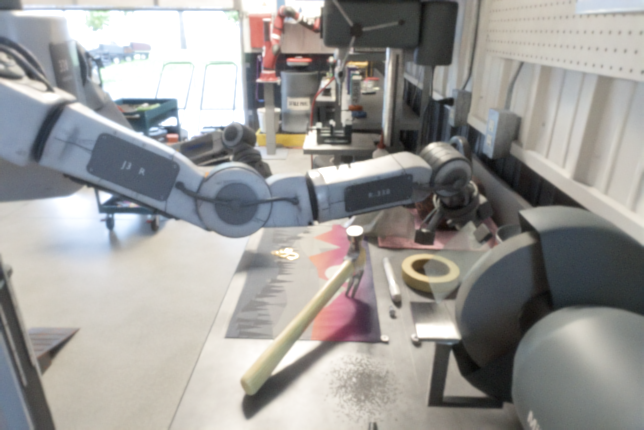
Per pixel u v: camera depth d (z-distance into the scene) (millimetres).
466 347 517
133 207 3101
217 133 1072
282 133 5584
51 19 642
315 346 695
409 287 857
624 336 346
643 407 291
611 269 451
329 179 601
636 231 642
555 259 449
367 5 1550
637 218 657
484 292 487
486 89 1352
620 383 313
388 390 611
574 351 354
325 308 788
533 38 954
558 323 390
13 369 840
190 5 5468
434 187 626
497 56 1166
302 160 4935
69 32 731
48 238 3063
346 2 1549
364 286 856
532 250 465
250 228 570
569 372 345
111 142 524
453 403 522
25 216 3414
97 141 520
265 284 860
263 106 5990
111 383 1820
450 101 1480
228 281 2564
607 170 743
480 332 508
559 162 909
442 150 641
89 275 2611
